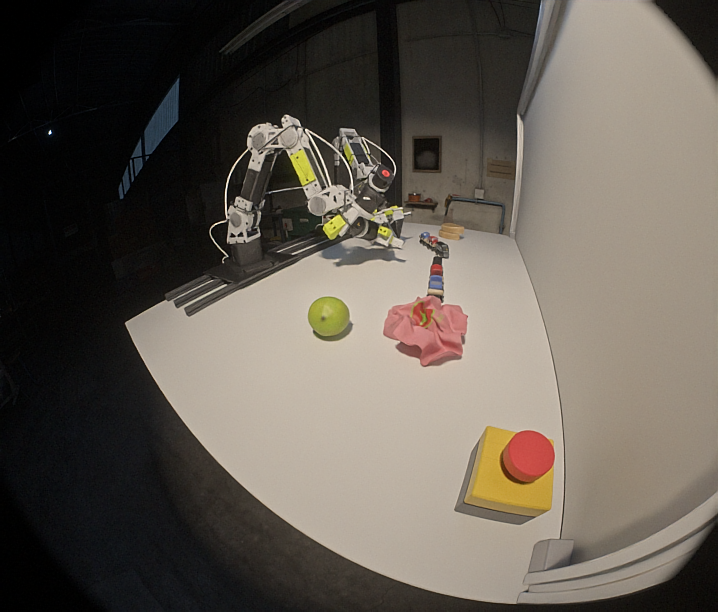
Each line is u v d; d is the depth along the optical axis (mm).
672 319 72
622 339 135
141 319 438
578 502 104
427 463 196
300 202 2761
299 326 417
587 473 116
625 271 142
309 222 2113
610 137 140
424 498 164
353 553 120
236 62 2147
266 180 568
